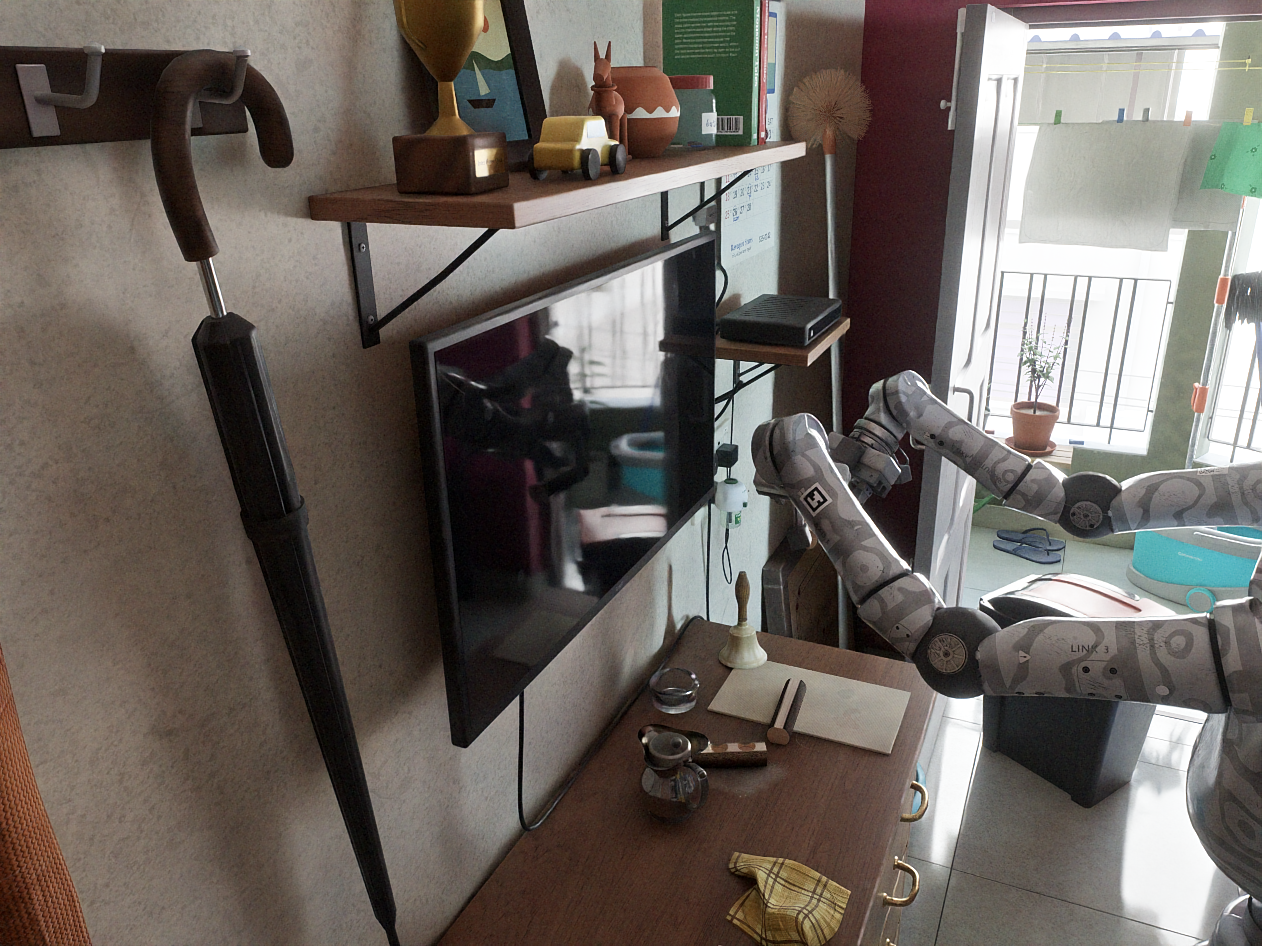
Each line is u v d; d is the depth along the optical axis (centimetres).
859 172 254.4
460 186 78.7
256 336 70.9
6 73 56.8
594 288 112.8
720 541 194.3
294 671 87.5
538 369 103.7
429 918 114.1
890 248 257.7
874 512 285.1
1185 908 217.3
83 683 68.2
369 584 95.5
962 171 173.7
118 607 69.9
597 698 149.7
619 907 118.0
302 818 91.2
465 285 103.2
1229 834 101.5
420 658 105.1
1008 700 260.9
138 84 64.5
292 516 75.8
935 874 228.0
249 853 85.4
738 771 140.9
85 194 63.4
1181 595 339.8
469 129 80.5
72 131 60.9
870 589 101.8
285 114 71.3
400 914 108.4
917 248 254.8
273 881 88.8
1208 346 323.7
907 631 98.8
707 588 189.6
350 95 84.0
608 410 120.7
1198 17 223.3
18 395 61.2
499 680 105.2
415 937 111.9
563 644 118.4
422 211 76.6
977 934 211.8
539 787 135.7
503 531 101.7
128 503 69.5
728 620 206.7
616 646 153.6
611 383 120.4
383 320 88.6
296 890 91.8
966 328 205.1
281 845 89.1
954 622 96.5
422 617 104.4
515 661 107.9
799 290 221.8
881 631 101.6
